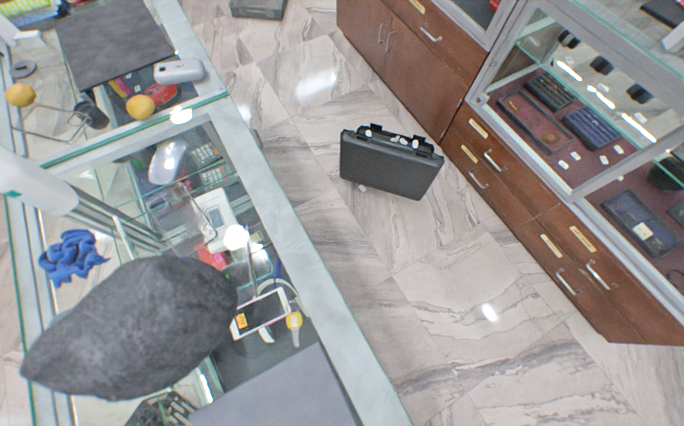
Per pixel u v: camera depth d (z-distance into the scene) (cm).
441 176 167.3
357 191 163.4
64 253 49.3
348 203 160.5
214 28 217.6
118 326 31.1
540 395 124.6
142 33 74.0
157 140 64.7
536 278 144.3
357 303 139.5
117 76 68.3
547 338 133.5
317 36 214.2
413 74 157.3
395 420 42.6
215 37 213.7
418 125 181.8
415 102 167.5
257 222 108.9
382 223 155.8
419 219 156.7
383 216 157.4
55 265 48.8
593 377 127.3
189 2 229.8
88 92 95.1
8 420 121.0
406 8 138.9
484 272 145.4
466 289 142.1
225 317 43.1
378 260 147.8
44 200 50.0
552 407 122.9
